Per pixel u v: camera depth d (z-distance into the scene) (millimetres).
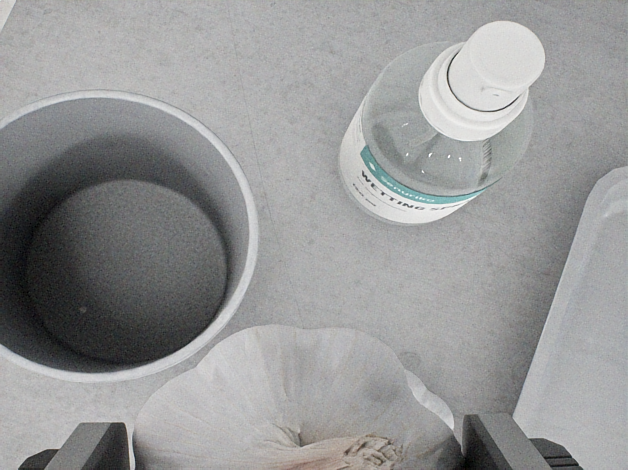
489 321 369
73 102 267
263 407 148
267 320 361
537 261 373
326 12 379
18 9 368
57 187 339
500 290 371
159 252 357
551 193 378
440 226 372
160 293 355
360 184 341
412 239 370
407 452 151
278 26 376
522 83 241
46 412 349
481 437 152
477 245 372
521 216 375
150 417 157
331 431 148
